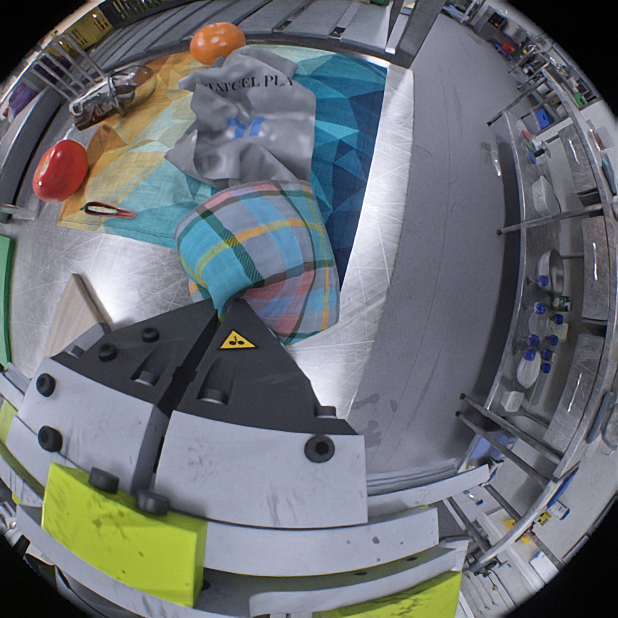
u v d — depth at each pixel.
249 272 0.088
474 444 0.871
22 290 0.165
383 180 0.163
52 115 0.134
